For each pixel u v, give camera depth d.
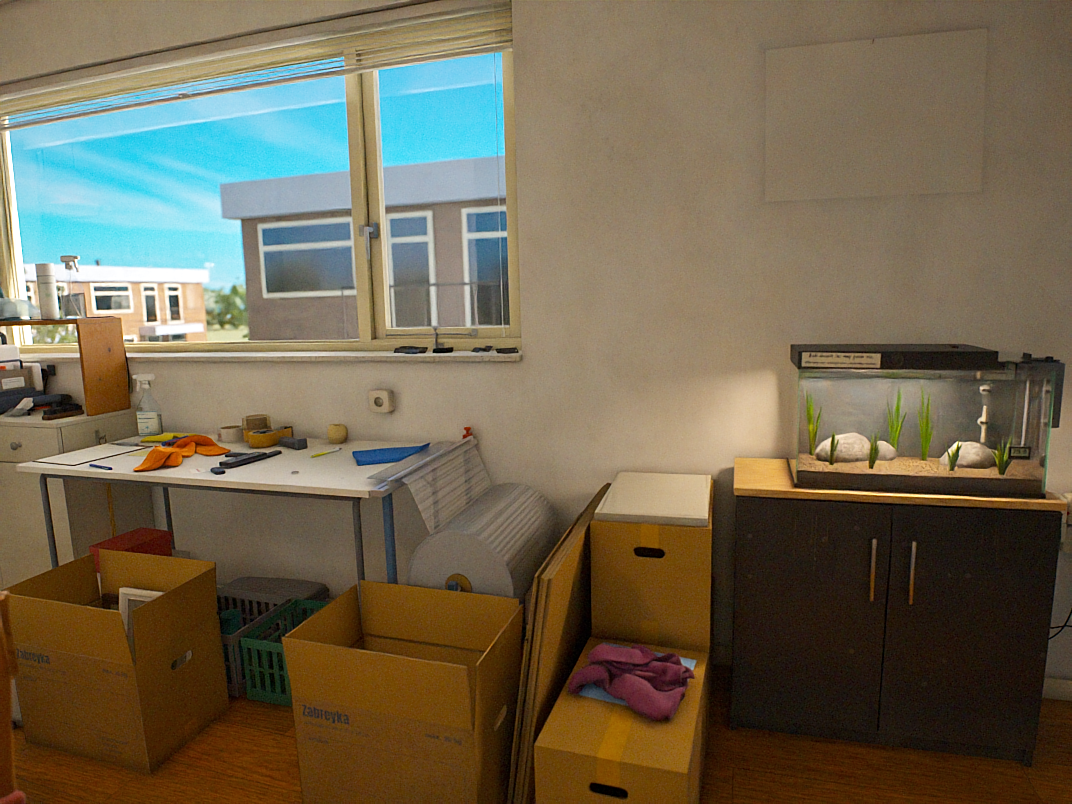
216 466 2.169
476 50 2.273
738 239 2.083
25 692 1.884
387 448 2.308
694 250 2.125
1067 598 1.957
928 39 1.856
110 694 1.786
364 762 1.563
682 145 2.089
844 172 1.970
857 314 2.016
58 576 2.027
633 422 2.262
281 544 2.758
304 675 1.570
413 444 2.435
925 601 1.713
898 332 1.990
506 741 1.662
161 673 1.831
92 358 2.635
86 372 2.610
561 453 2.351
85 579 2.117
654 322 2.194
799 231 2.029
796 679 1.839
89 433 2.629
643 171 2.135
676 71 2.062
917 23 1.858
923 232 1.933
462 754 1.474
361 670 1.510
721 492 2.211
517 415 2.377
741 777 1.735
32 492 2.583
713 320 2.140
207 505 2.842
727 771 1.760
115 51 2.649
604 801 1.366
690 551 1.752
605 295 2.227
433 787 1.512
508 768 1.679
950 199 1.900
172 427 2.836
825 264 2.022
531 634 1.536
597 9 2.101
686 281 2.146
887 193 1.945
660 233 2.148
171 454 2.176
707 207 2.095
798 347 1.861
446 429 2.465
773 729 1.918
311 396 2.611
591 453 2.320
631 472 2.228
